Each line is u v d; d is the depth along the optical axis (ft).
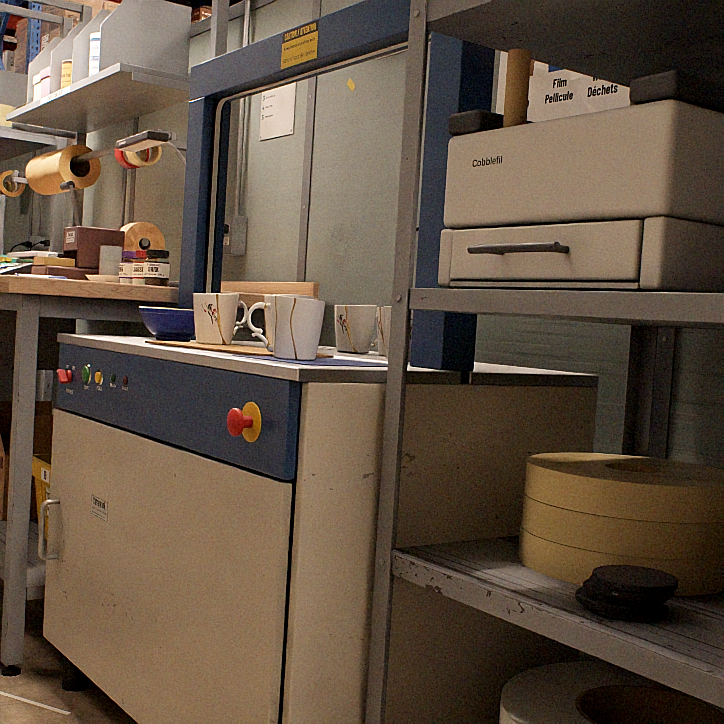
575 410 5.557
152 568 5.688
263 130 9.554
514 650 5.411
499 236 4.207
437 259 5.090
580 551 4.272
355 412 4.672
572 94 6.349
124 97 10.581
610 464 4.733
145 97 10.515
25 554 7.310
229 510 4.955
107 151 10.730
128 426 6.022
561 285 3.931
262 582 4.674
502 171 4.220
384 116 7.989
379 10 5.554
